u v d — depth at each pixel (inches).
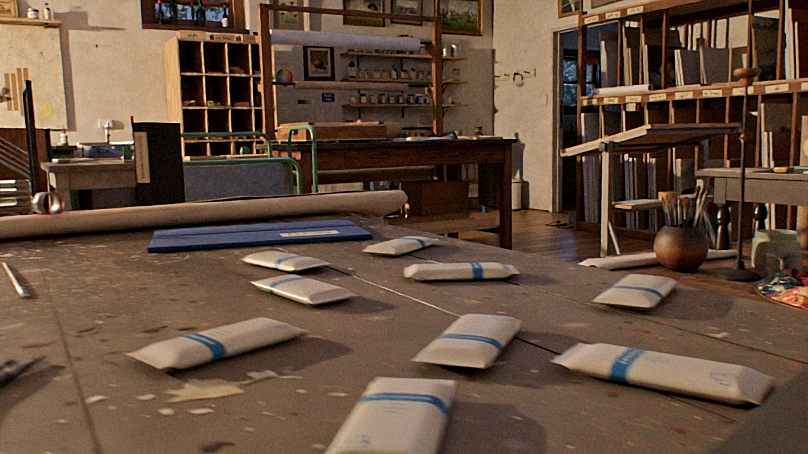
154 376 18.49
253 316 24.52
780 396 12.89
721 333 21.21
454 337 19.57
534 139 322.97
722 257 77.55
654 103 258.83
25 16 243.45
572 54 377.45
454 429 14.75
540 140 319.38
